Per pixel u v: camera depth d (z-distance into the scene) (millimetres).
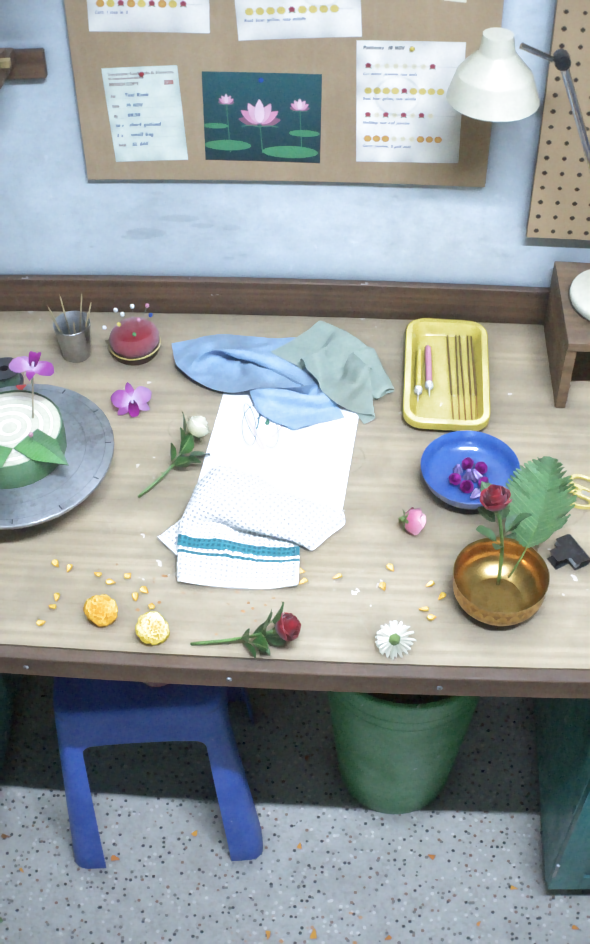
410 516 1585
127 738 1877
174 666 1462
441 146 1673
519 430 1737
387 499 1647
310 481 1671
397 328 1897
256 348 1841
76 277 1889
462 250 1821
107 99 1643
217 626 1503
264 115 1652
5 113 1677
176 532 1602
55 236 1843
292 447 1717
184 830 2212
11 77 1616
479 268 1845
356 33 1547
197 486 1614
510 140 1668
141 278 1883
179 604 1527
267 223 1805
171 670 1466
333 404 1769
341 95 1621
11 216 1817
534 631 1490
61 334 1799
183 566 1552
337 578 1554
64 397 1701
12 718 2378
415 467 1688
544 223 1746
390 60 1575
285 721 2380
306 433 1736
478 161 1688
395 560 1573
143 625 1463
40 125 1691
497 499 1386
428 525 1614
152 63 1597
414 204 1763
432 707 1846
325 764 2311
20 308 1937
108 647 1481
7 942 2046
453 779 2282
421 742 1965
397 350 1861
